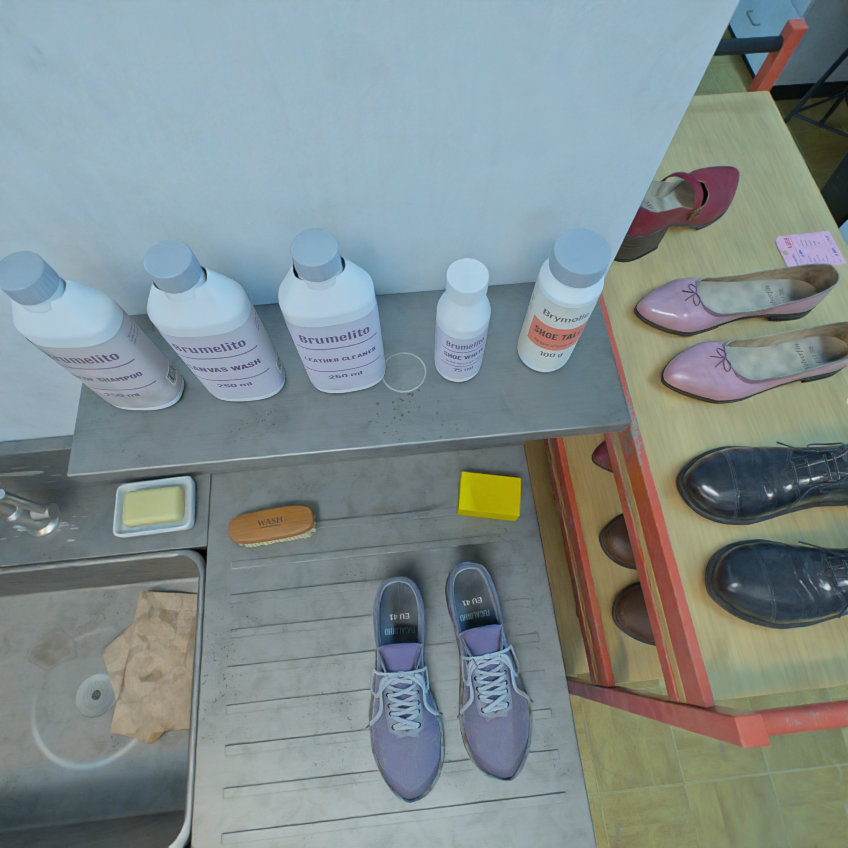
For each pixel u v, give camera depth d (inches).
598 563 35.89
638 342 28.79
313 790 28.27
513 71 13.04
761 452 24.54
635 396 27.55
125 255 17.38
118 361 15.53
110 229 16.32
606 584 35.37
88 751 36.01
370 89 13.10
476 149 15.00
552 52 12.71
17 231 16.03
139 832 30.83
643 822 56.48
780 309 28.26
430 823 27.73
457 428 18.33
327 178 15.39
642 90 13.85
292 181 15.37
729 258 30.95
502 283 20.76
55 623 39.11
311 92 13.02
